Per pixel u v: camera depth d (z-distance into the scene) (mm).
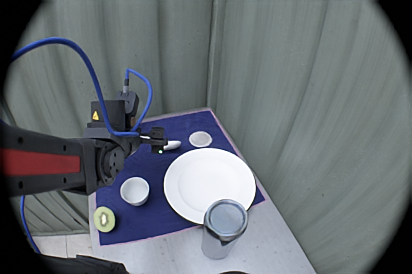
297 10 291
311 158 355
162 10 520
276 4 332
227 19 545
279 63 388
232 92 637
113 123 271
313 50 309
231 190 465
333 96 274
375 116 214
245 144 626
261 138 528
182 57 642
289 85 403
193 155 519
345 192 285
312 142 346
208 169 511
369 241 204
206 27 597
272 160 532
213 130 647
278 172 477
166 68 669
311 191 375
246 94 597
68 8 356
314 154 345
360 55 199
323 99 298
